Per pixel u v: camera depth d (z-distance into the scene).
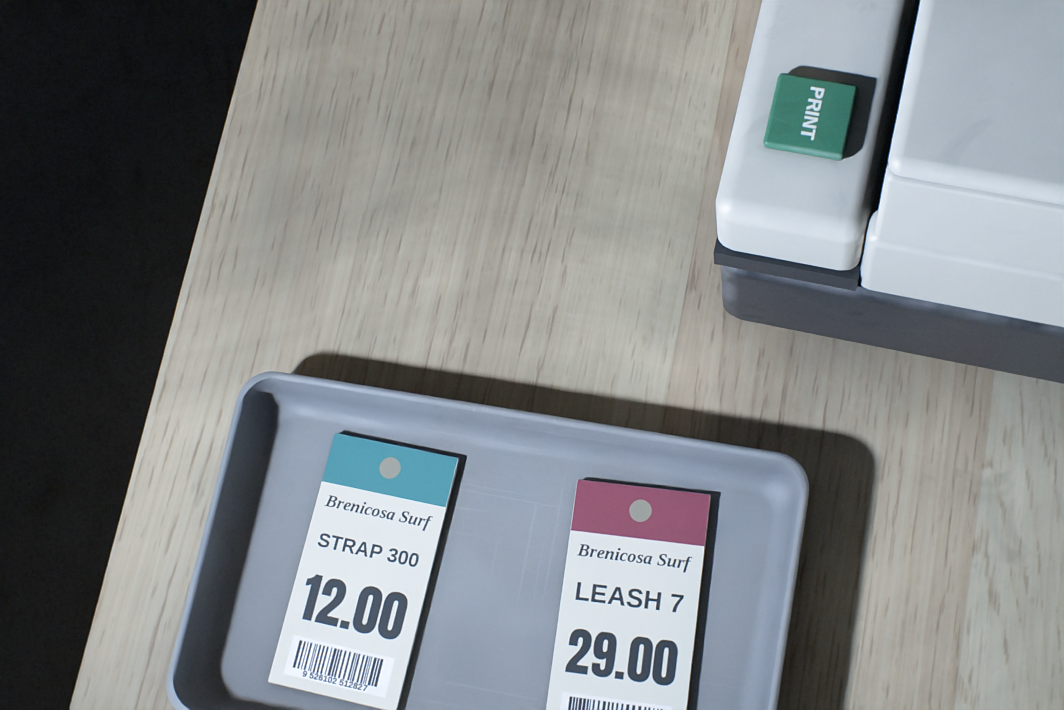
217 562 0.561
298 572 0.560
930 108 0.418
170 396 0.593
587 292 0.583
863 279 0.497
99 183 1.645
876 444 0.553
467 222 0.598
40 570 1.531
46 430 1.572
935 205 0.430
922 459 0.549
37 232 1.638
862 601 0.538
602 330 0.578
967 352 0.533
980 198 0.419
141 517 0.580
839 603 0.539
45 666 1.502
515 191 0.599
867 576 0.540
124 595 0.573
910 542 0.542
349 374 0.586
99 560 1.526
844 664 0.533
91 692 0.564
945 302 0.495
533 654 0.544
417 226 0.600
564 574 0.548
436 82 0.616
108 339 1.592
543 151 0.602
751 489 0.551
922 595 0.536
